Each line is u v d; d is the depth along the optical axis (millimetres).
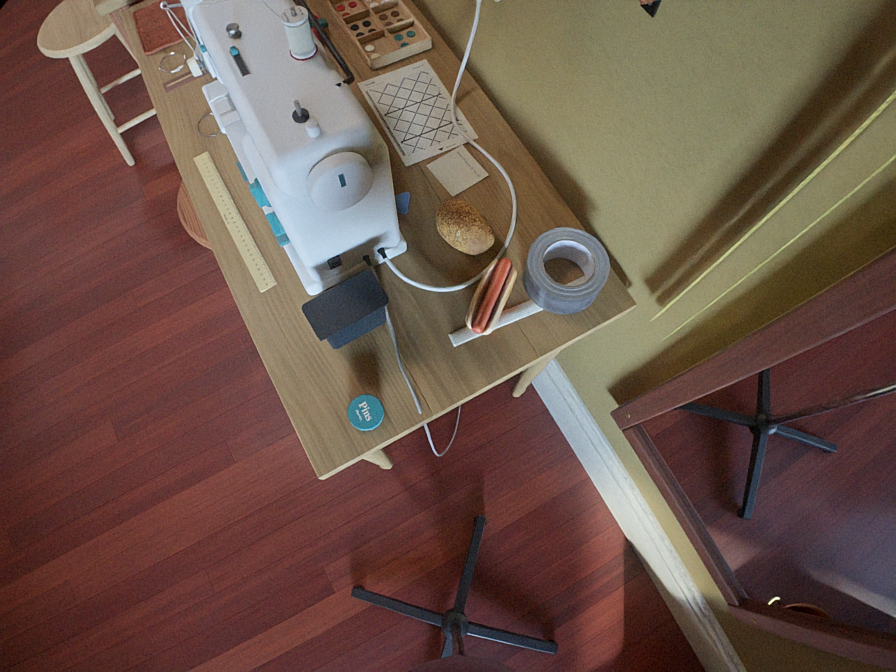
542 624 1304
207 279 1553
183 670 1233
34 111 1741
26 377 1440
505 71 815
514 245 790
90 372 1453
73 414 1415
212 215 788
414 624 1294
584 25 591
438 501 1387
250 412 1439
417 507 1380
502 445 1437
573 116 713
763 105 432
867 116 348
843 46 334
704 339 691
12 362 1452
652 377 873
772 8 371
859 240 409
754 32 400
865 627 593
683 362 765
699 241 607
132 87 1775
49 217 1603
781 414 590
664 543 1152
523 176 828
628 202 698
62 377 1445
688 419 799
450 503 1386
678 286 688
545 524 1379
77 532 1319
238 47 526
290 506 1369
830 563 617
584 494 1406
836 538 587
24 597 1256
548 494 1402
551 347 744
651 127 583
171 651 1245
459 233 737
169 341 1491
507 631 1268
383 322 733
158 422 1420
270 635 1271
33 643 1221
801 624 722
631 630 1305
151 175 1659
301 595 1304
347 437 696
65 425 1404
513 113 863
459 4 830
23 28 1897
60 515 1330
